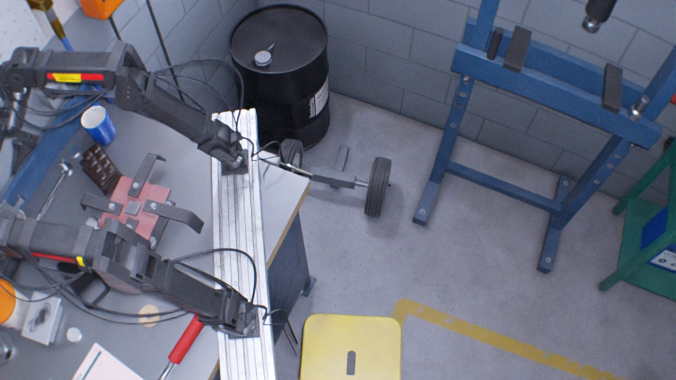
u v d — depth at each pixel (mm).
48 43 1149
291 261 1627
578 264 2146
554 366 1937
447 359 1962
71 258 711
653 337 1976
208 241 1222
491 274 2128
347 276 2123
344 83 2472
